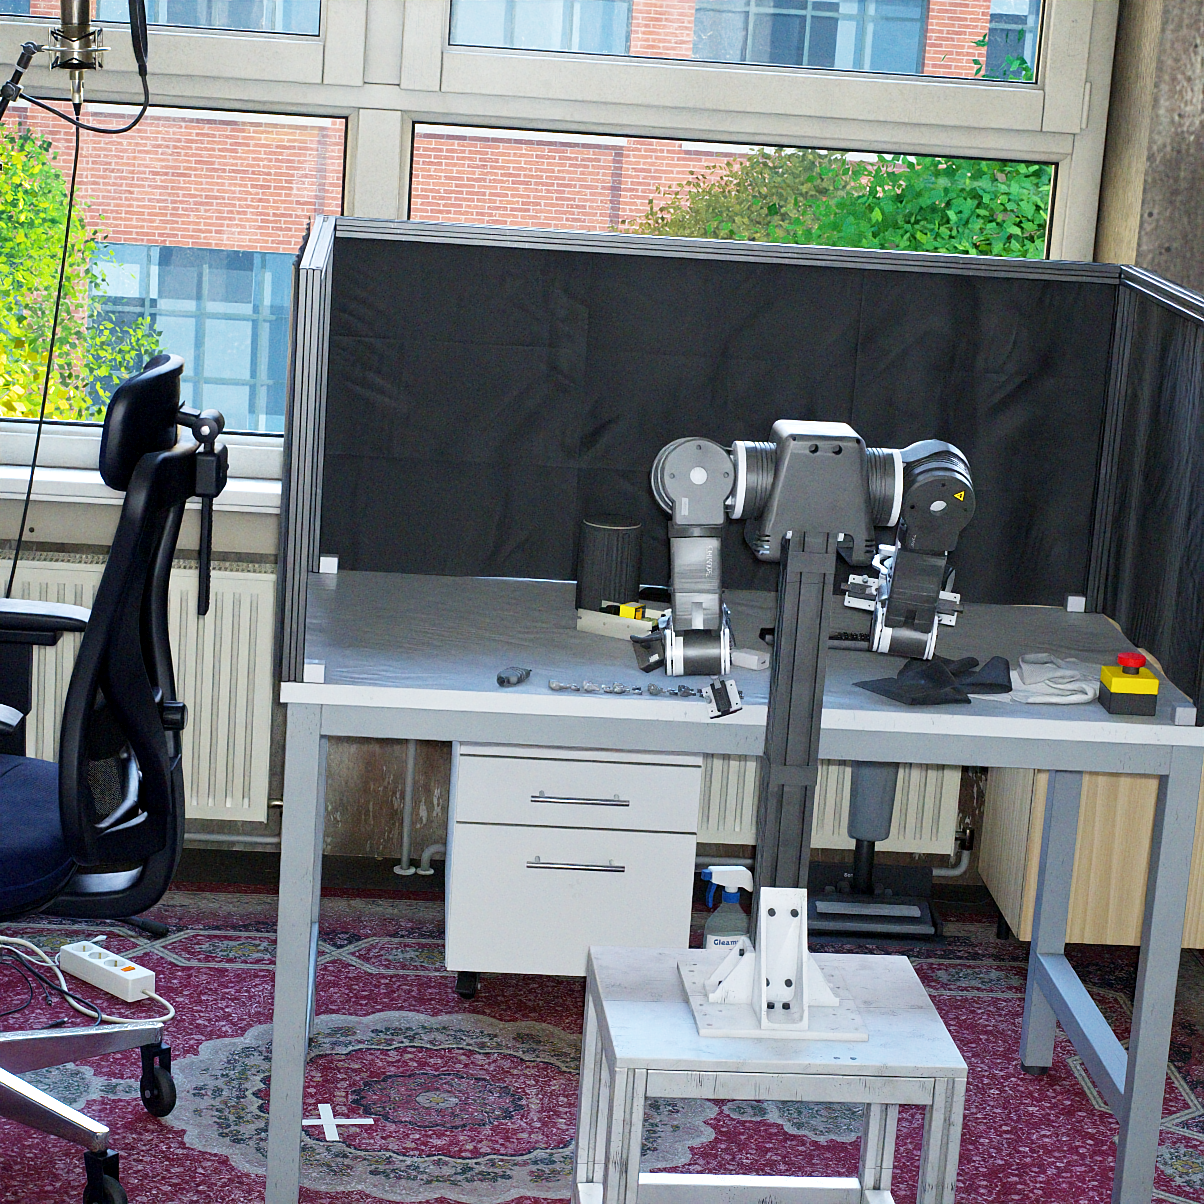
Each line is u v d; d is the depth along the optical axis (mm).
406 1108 4591
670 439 4688
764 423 4695
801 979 3733
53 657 5573
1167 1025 4196
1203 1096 4868
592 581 4484
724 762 5702
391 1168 4366
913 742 4074
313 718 4011
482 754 4927
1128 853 5197
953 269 4618
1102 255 5625
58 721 5609
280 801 5702
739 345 4662
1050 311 4683
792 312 4657
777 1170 4455
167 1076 4467
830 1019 3752
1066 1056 5005
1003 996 5275
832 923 5516
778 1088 3636
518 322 4633
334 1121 4520
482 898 4985
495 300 4620
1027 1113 4744
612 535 4461
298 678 3987
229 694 5611
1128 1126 4229
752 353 4667
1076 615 4739
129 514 3865
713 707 3940
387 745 5784
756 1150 4523
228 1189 4256
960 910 5753
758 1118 4648
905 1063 3647
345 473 4669
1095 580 4757
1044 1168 4531
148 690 4051
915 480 3633
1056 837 4818
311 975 4524
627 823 4969
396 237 4551
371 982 5127
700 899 5710
